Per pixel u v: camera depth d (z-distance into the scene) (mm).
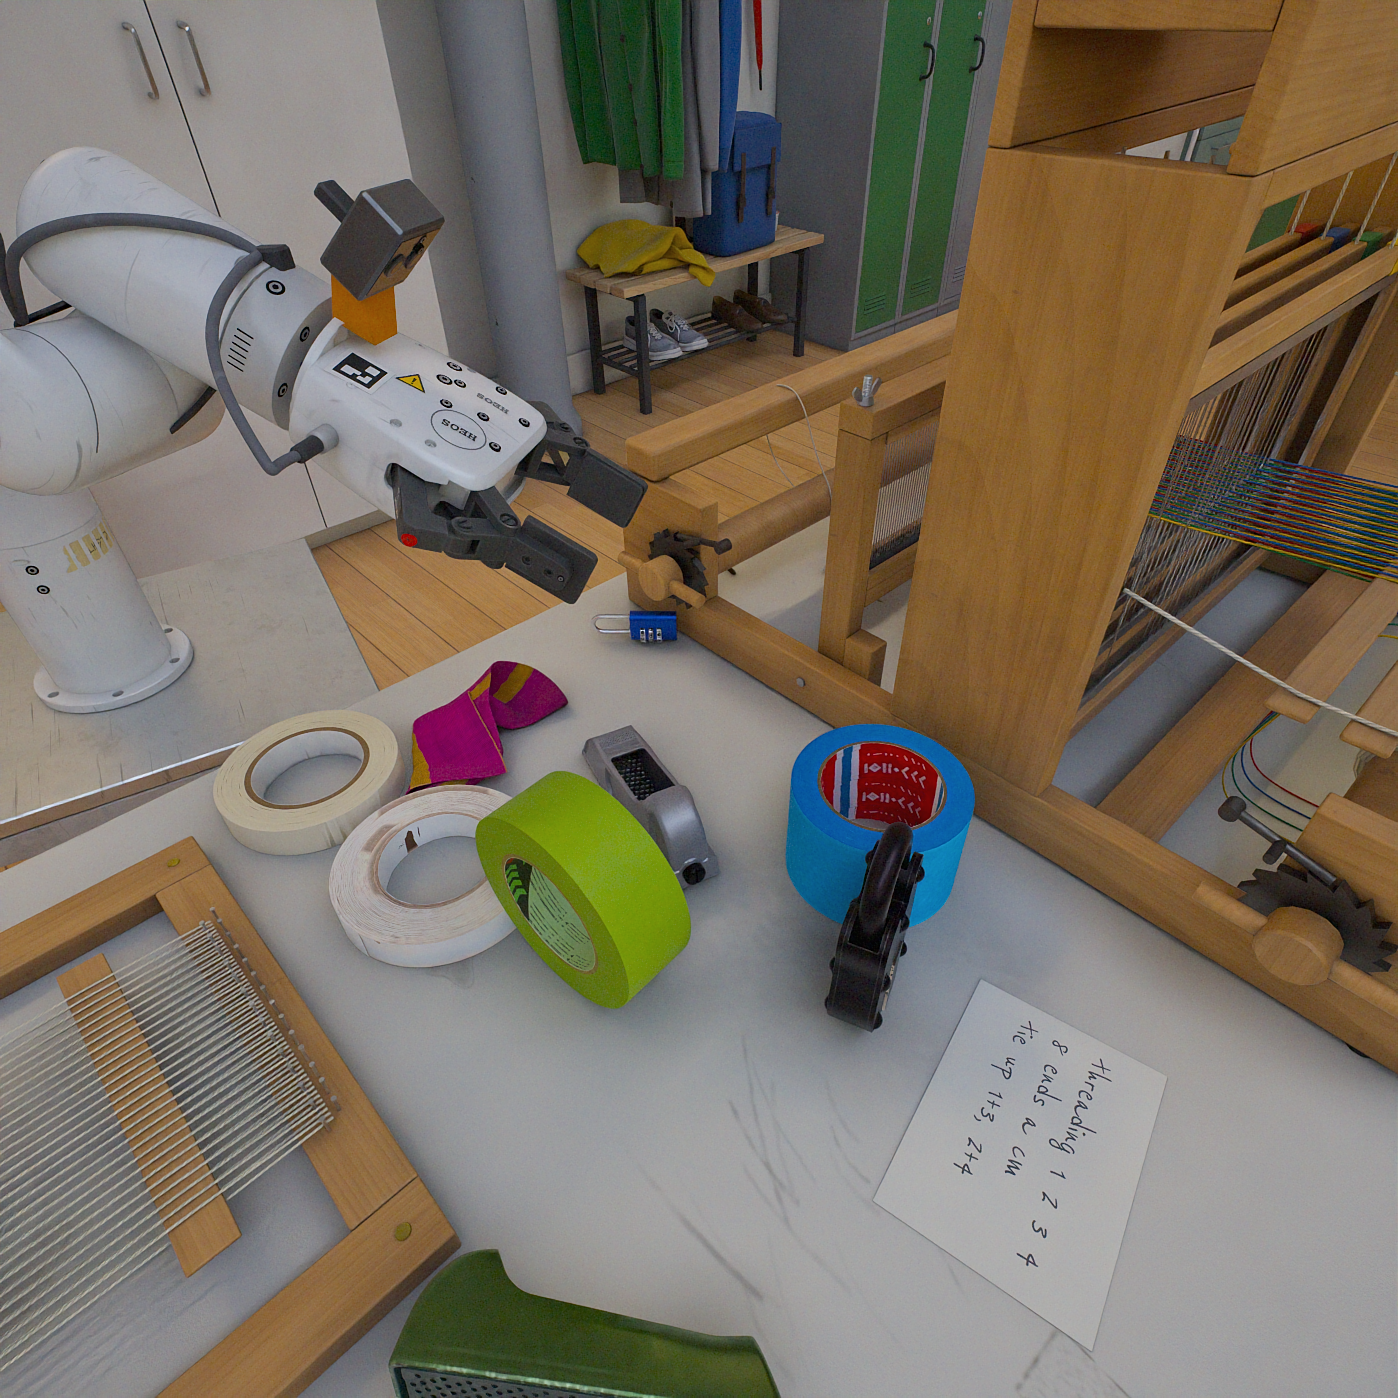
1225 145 4569
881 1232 425
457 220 2630
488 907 543
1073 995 520
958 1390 380
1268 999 518
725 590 856
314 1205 438
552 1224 430
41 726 763
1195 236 368
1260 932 459
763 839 613
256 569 956
